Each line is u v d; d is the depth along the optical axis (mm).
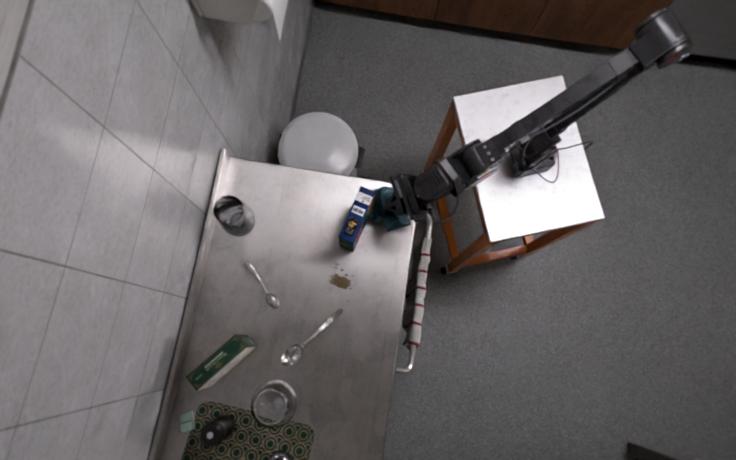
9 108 618
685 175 2410
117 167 874
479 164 1155
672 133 2445
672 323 2283
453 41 2484
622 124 2443
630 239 2344
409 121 2401
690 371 2249
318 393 1328
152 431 1245
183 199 1185
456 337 2230
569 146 1586
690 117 2463
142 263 1028
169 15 982
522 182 1564
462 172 1183
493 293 2272
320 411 1320
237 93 1469
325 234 1404
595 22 2248
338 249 1398
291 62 2147
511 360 2223
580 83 1111
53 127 699
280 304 1365
